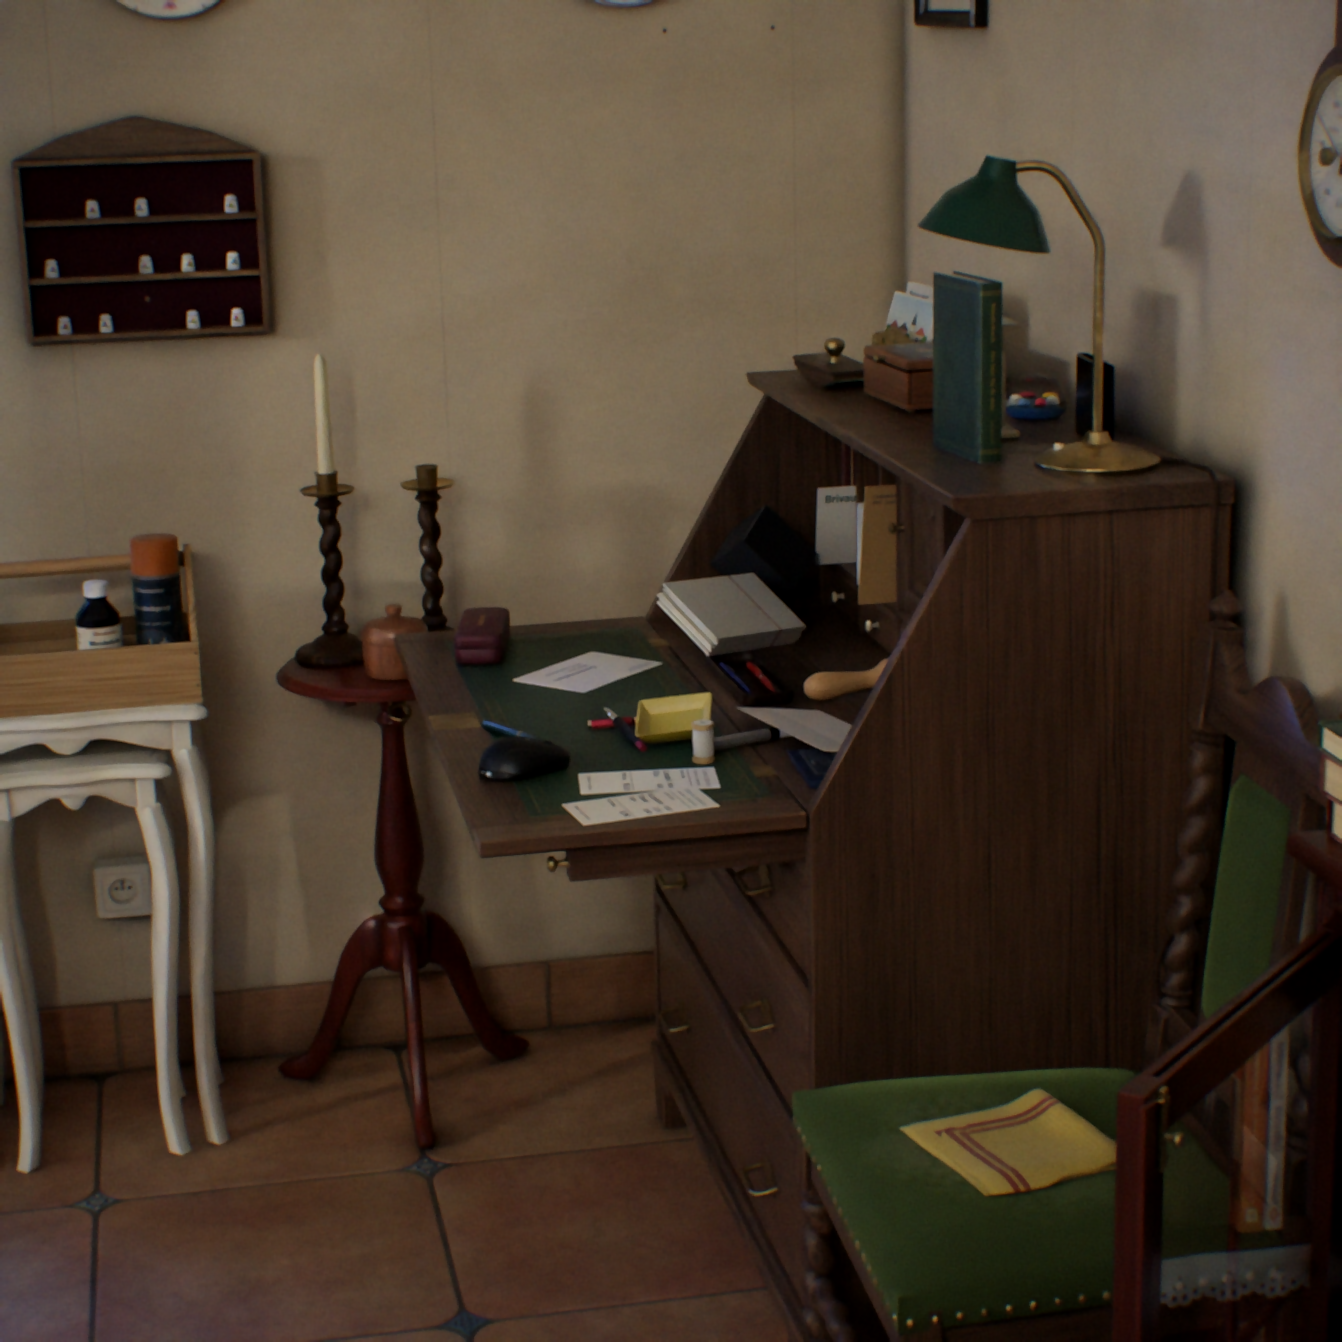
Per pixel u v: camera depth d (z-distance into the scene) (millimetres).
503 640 3338
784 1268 3005
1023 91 3304
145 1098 3847
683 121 3770
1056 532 2662
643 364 3845
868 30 3790
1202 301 2786
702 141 3782
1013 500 2636
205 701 3839
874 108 3820
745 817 2678
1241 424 2709
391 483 3814
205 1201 3511
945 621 2662
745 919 3057
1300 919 2426
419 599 3865
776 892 2872
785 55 3776
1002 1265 2327
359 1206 3485
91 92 3599
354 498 3809
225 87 3633
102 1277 3309
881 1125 2584
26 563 3540
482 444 3827
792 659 3303
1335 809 2038
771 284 3854
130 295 3670
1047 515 2649
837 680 3093
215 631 3816
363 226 3716
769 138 3800
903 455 2859
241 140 3654
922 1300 2301
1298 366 2562
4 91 3577
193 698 3538
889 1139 2552
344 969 3822
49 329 3660
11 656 3472
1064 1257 2339
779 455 3521
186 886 3901
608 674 3246
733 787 2779
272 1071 3933
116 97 3607
